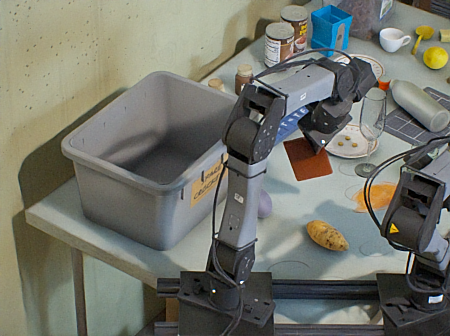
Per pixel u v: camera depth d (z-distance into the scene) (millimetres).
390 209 2157
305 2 3626
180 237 2653
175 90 2835
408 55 3303
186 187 2575
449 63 3274
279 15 3519
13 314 2938
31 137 2742
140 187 2511
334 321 2475
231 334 2388
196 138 2866
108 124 2723
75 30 2735
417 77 3215
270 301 2450
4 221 2772
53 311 3083
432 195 2143
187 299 2450
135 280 3377
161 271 2586
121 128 2771
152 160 2895
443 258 2316
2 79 2584
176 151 2919
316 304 2514
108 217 2666
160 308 3561
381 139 2987
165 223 2577
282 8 3272
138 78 3021
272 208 2763
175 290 2506
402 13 3485
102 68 2876
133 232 2644
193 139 2872
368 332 2408
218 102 2778
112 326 3363
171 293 2513
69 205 2758
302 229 2706
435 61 3209
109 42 2861
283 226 2713
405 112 3078
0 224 2764
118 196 2601
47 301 3043
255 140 2222
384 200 2794
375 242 2675
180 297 2455
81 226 2699
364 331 2410
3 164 2693
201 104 2810
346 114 2459
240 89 3110
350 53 3305
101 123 2699
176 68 3153
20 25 2569
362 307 2509
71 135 2630
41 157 2802
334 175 2867
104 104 2937
